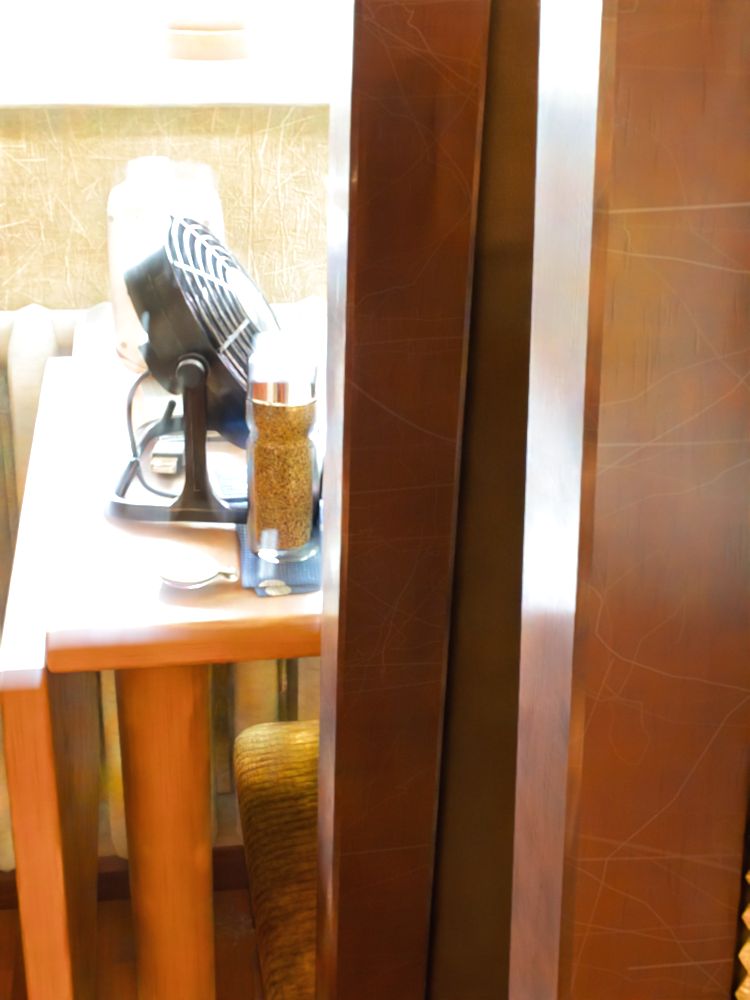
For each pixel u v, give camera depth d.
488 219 0.380
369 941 0.483
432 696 0.440
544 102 0.245
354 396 0.389
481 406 0.406
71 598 0.582
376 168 0.361
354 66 0.349
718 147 0.217
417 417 0.395
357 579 0.416
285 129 1.302
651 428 0.228
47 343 1.185
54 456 0.793
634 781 0.245
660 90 0.213
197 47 1.235
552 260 0.244
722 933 0.256
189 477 0.643
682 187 0.218
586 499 0.231
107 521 0.656
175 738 0.616
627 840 0.248
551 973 0.261
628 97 0.213
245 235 1.332
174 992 0.667
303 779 0.934
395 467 0.401
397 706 0.439
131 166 1.292
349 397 0.389
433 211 0.368
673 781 0.246
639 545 0.233
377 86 0.351
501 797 0.474
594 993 0.257
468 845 0.481
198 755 0.627
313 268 1.353
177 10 1.236
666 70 0.212
